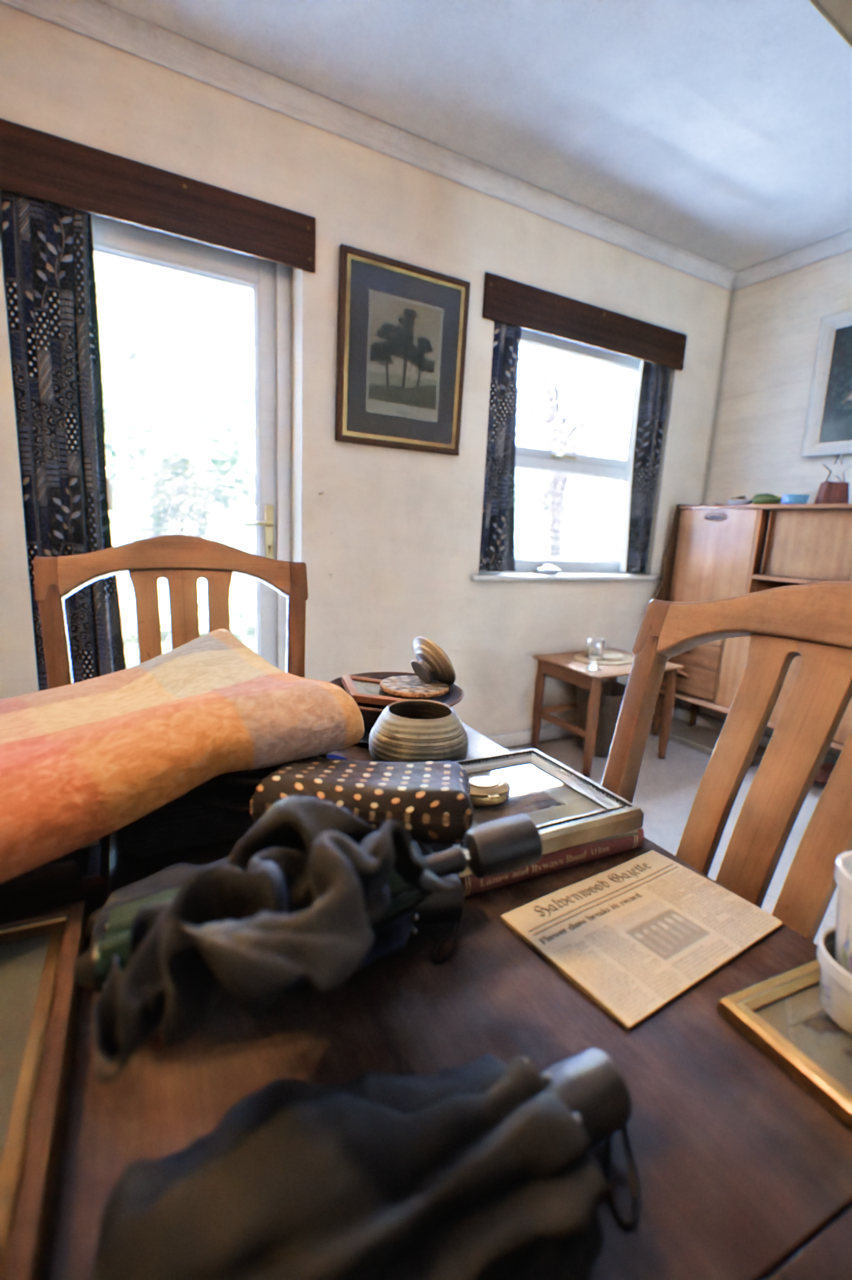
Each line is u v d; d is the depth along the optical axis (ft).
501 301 8.154
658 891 1.816
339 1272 0.691
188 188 6.108
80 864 1.643
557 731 10.311
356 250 6.987
